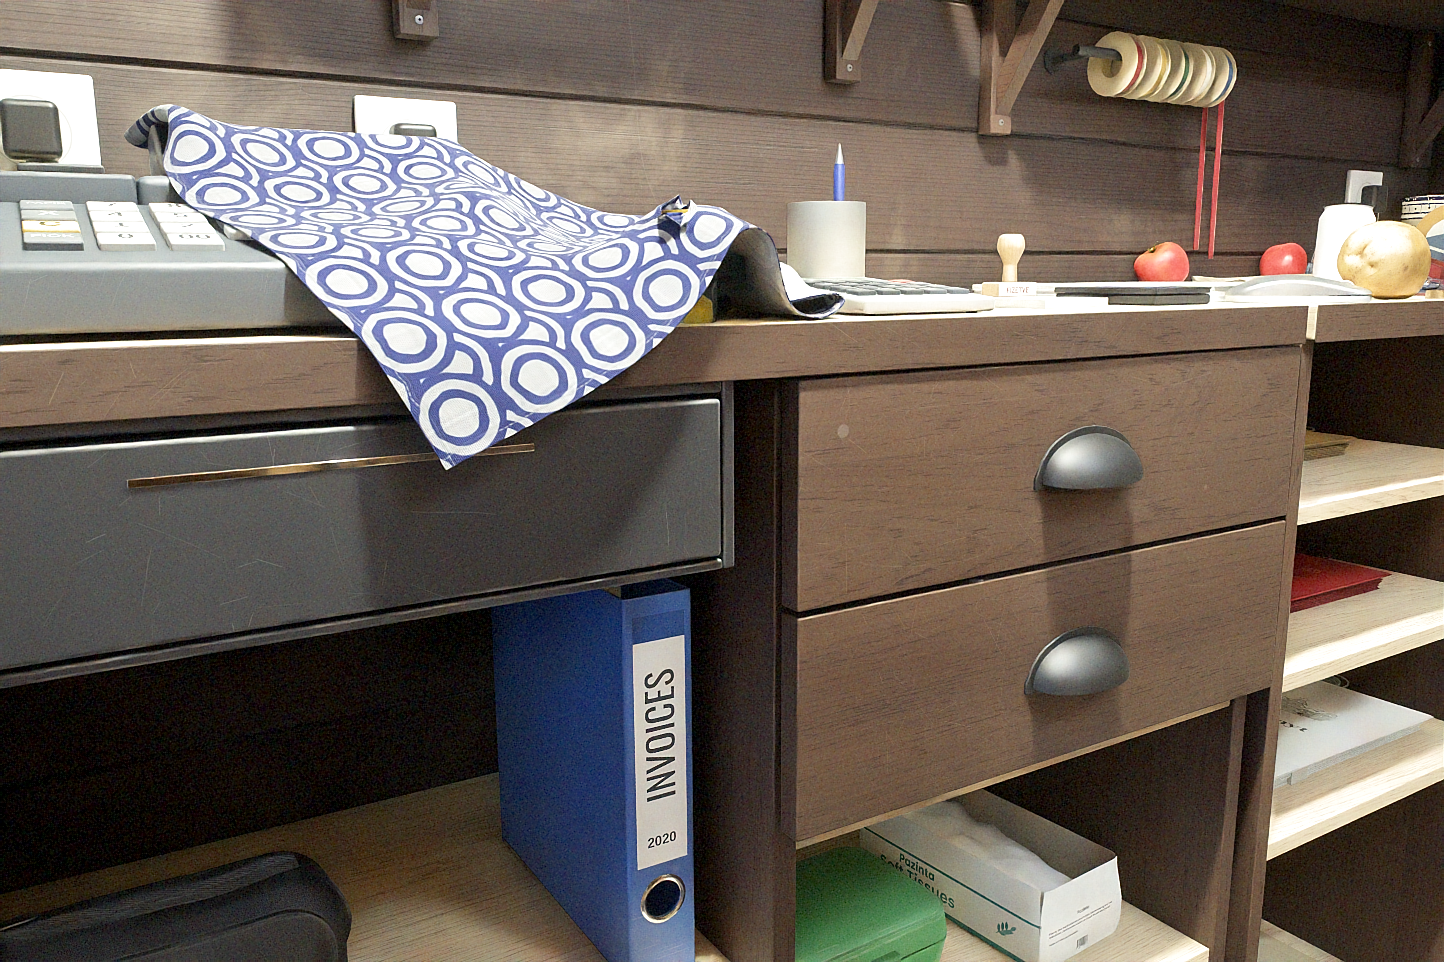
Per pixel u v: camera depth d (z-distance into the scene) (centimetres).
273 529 49.3
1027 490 74.3
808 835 68.8
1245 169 151.5
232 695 92.7
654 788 71.7
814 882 96.9
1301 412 91.2
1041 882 105.4
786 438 64.8
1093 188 136.7
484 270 56.2
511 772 89.5
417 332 51.2
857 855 101.4
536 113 98.6
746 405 67.8
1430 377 124.1
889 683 70.4
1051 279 135.3
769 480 66.5
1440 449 123.4
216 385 47.1
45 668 45.8
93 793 88.3
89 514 45.4
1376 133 166.4
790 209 100.8
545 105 99.0
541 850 85.3
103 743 88.1
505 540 55.2
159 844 91.5
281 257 52.1
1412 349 125.5
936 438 69.3
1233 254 153.8
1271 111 152.6
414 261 55.0
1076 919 97.8
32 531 44.5
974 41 123.4
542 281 57.0
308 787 97.2
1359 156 165.0
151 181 59.8
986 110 123.9
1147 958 98.1
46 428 44.5
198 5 83.7
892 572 69.1
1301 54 154.3
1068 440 75.3
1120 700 83.0
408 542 52.6
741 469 69.0
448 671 102.4
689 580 76.3
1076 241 136.6
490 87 96.2
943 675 72.8
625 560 58.9
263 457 48.6
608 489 57.7
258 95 86.8
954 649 73.0
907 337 66.6
